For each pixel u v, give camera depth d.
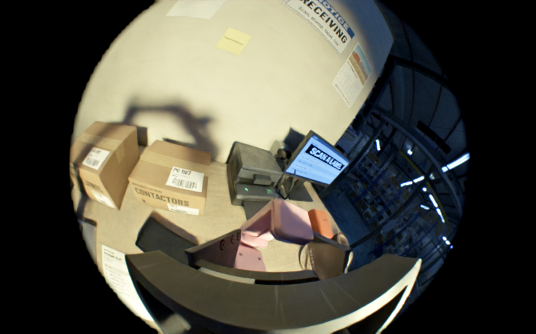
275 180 0.477
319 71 0.400
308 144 0.474
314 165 0.573
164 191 0.201
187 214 0.285
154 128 0.324
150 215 0.198
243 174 0.393
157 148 0.257
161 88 0.240
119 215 0.107
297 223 0.080
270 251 0.335
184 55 0.200
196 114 0.384
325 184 0.737
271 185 0.500
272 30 0.228
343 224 2.291
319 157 0.543
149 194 0.189
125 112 0.185
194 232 0.260
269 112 0.494
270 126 0.547
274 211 0.084
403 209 0.723
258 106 0.459
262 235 0.114
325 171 0.634
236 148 0.462
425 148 0.493
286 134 0.610
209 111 0.399
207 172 0.321
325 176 0.669
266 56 0.312
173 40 0.127
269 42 0.269
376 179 3.041
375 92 1.980
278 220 0.072
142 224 0.160
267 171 0.424
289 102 0.487
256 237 0.116
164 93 0.261
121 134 0.136
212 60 0.263
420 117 1.758
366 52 0.300
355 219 2.851
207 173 0.318
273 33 0.239
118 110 0.149
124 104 0.161
